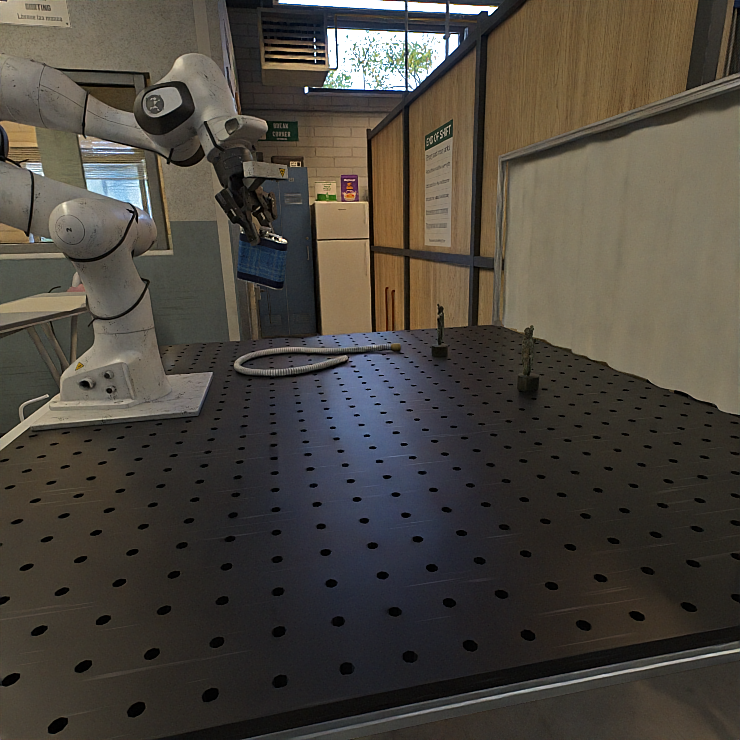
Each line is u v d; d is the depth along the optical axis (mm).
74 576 518
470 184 2162
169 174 2717
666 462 729
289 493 668
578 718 1237
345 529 584
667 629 431
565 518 595
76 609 472
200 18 2567
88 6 2466
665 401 977
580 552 533
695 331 987
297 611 460
